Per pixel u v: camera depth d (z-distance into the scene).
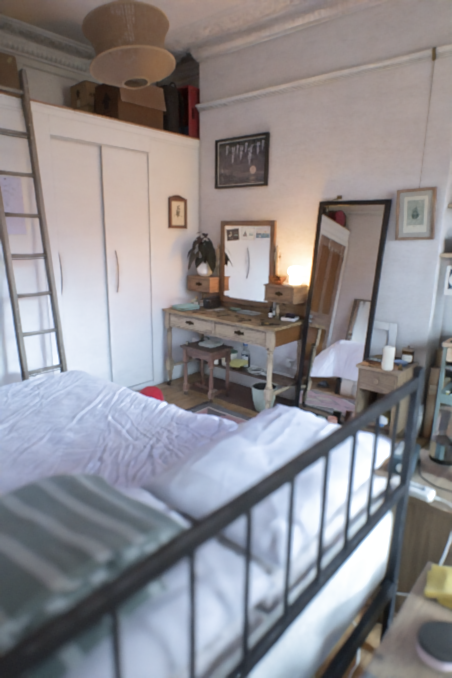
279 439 1.293
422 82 2.780
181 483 1.096
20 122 2.870
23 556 0.621
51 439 1.700
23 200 2.966
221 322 3.565
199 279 4.035
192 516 1.073
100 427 1.801
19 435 1.719
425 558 1.465
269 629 0.841
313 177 3.376
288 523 0.819
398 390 1.156
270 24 3.335
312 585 0.948
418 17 2.734
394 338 3.149
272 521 0.954
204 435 1.657
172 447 1.570
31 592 0.560
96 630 0.623
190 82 4.410
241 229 3.786
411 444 1.306
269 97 3.508
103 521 0.744
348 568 1.155
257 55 3.515
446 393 2.822
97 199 3.424
